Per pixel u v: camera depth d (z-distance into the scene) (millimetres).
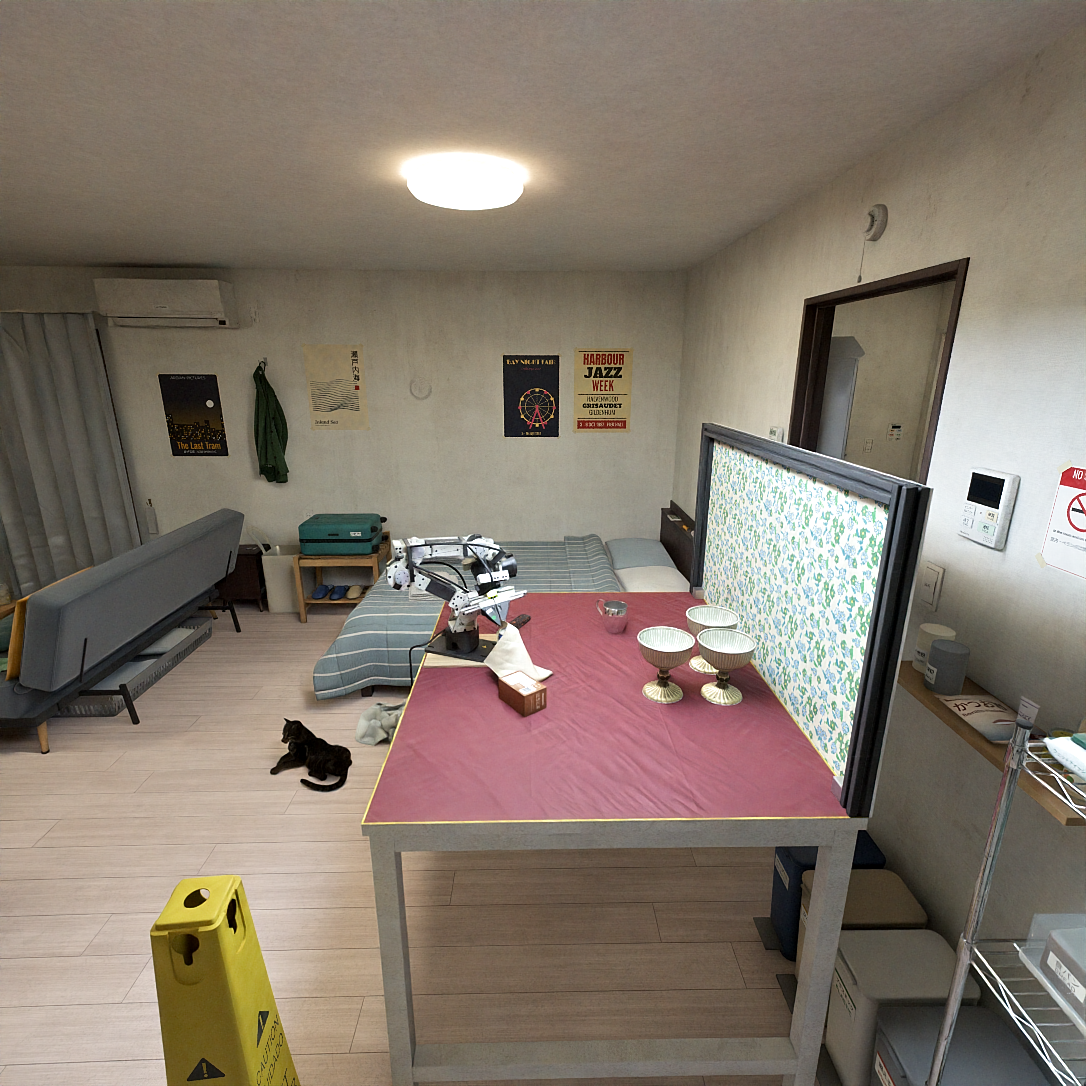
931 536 1601
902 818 1736
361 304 4115
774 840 1209
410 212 2555
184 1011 972
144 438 4344
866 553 1186
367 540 4100
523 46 1240
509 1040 1629
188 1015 975
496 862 2205
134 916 1997
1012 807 1341
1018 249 1319
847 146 1801
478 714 1531
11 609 3540
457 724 1489
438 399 4305
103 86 1434
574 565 3897
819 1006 1340
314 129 1674
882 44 1239
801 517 1470
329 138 1738
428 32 1191
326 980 1787
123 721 3086
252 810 2465
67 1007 1720
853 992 1425
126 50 1270
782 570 1582
